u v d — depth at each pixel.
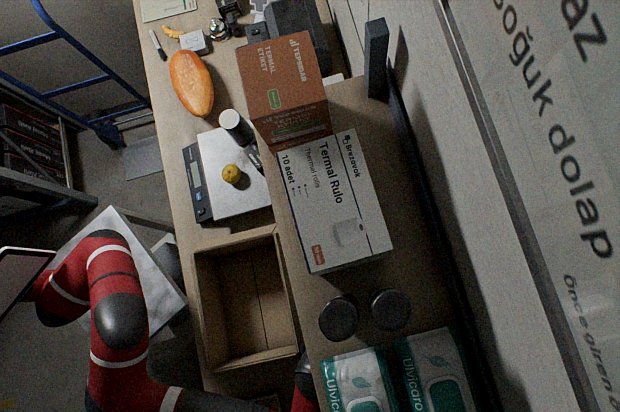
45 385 2.153
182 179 1.375
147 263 1.430
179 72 1.352
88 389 0.781
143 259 1.434
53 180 2.019
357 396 0.618
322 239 0.543
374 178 0.734
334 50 1.404
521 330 0.436
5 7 1.519
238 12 1.454
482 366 0.602
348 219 0.545
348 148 0.563
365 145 0.747
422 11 0.474
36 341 2.204
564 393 0.370
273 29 1.263
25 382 2.168
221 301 1.267
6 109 1.904
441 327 0.674
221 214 1.273
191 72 1.346
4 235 2.342
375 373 0.623
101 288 0.849
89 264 0.969
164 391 0.821
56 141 2.198
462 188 0.505
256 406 0.840
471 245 0.533
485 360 0.622
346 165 0.559
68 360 2.165
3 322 2.244
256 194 1.273
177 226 1.346
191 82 1.334
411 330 0.679
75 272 1.047
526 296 0.397
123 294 0.830
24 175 1.814
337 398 0.622
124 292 0.837
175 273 1.861
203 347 1.154
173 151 1.398
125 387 0.778
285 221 0.737
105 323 0.765
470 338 0.612
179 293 1.411
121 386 0.772
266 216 1.320
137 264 1.433
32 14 1.579
